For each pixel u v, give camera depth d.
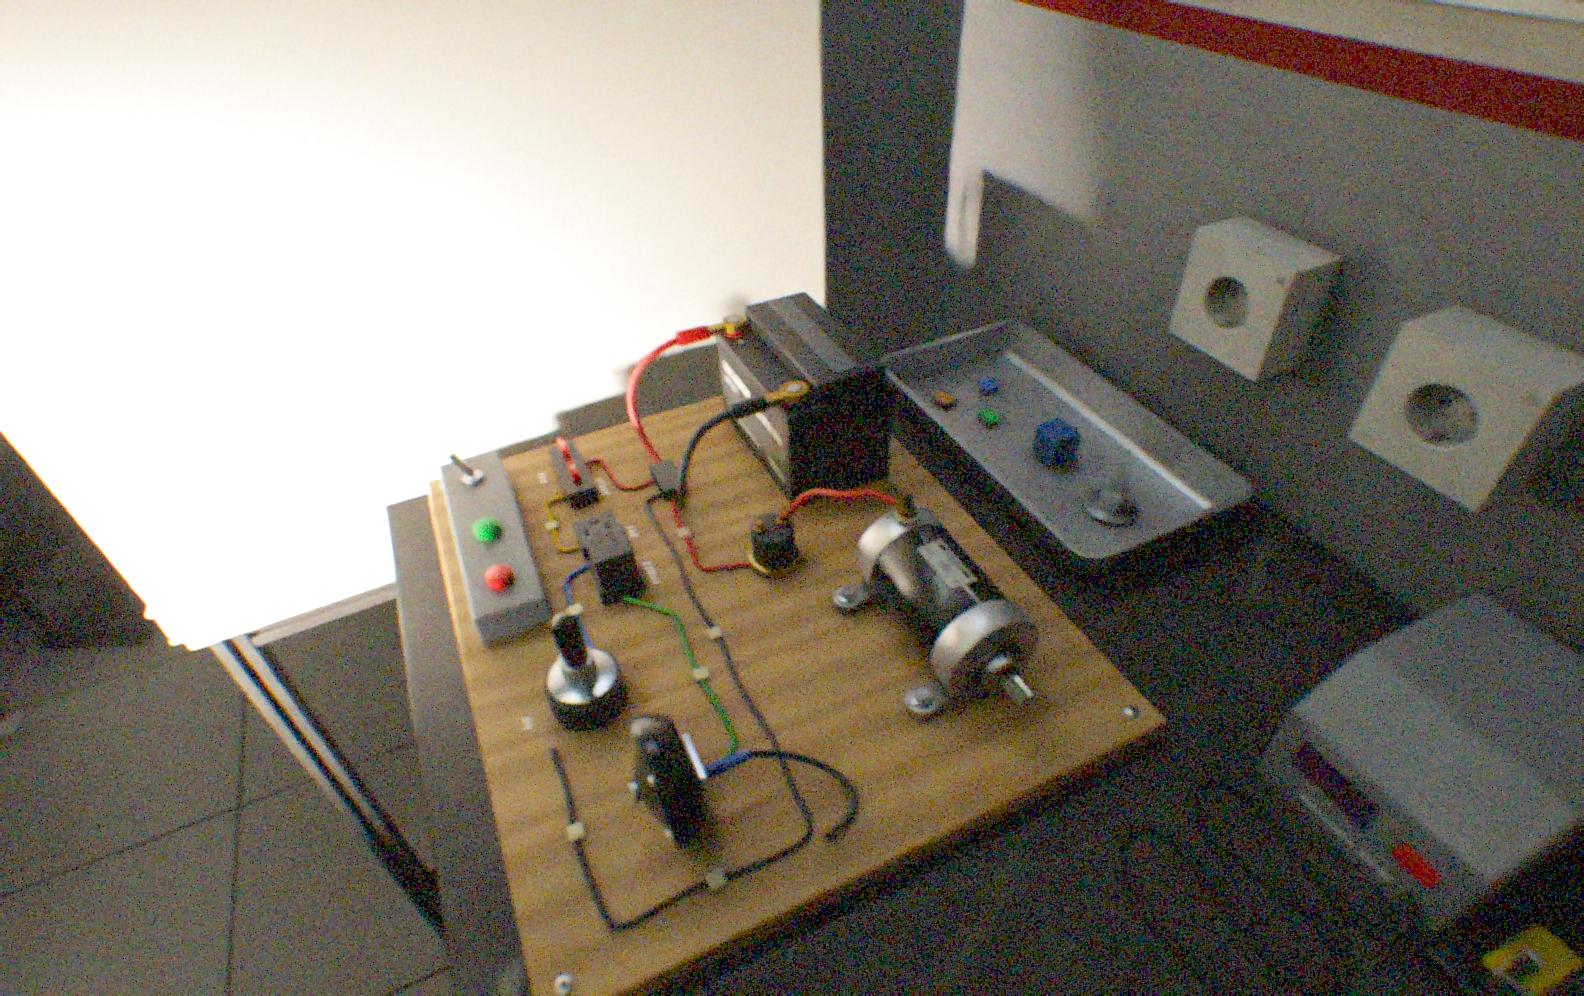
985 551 0.615
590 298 0.740
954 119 0.893
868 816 0.461
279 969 1.276
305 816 1.469
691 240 0.754
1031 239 0.840
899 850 0.445
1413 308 0.523
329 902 1.351
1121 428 0.738
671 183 0.714
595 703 0.499
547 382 0.768
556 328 0.742
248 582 0.742
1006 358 0.847
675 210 0.730
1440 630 0.453
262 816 1.472
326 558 0.765
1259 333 0.577
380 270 0.645
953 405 0.789
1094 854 0.458
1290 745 0.463
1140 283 0.725
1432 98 0.478
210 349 0.621
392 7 0.554
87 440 0.618
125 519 0.663
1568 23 0.417
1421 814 0.403
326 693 1.674
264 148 0.566
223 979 1.269
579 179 0.676
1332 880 0.442
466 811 0.491
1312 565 0.616
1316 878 0.439
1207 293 0.610
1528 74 0.436
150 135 0.535
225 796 1.505
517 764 0.494
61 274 0.555
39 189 0.525
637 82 0.654
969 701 0.516
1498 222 0.468
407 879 1.114
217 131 0.549
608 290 0.744
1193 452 0.674
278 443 0.685
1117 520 0.652
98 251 0.557
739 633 0.565
